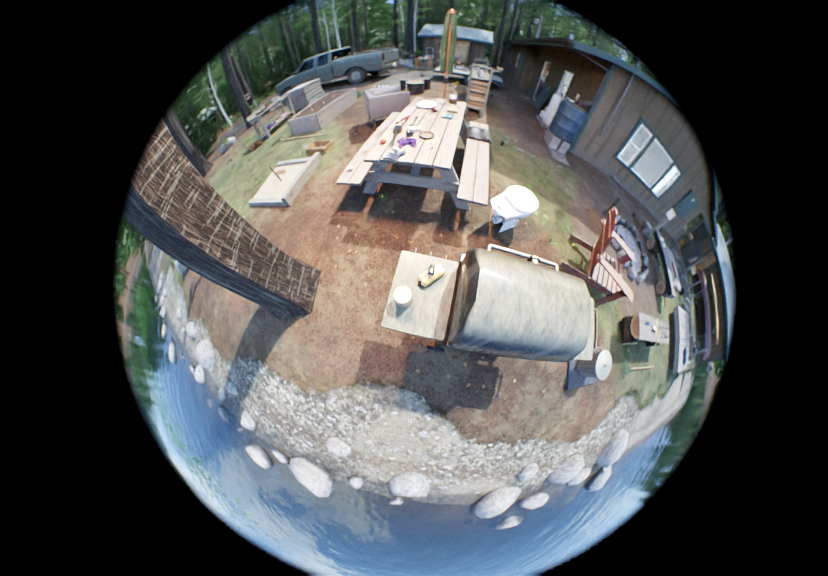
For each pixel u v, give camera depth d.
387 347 1.603
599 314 1.722
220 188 2.424
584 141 2.406
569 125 2.051
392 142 1.372
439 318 0.869
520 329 0.616
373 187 2.011
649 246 2.099
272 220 2.017
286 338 1.575
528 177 2.346
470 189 1.632
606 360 1.196
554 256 1.931
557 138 2.482
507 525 0.956
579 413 1.395
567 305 0.624
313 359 1.544
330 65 3.092
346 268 1.817
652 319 1.263
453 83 3.977
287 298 1.358
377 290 1.757
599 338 1.630
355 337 1.619
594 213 2.242
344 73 3.592
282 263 1.268
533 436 1.395
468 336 0.639
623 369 1.478
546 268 0.712
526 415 1.436
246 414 1.395
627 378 1.428
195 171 0.312
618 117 1.299
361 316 1.679
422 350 1.604
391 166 2.291
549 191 2.285
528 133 2.896
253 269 0.955
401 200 2.090
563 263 1.821
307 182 2.223
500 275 0.653
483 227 2.003
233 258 0.763
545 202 2.198
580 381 1.455
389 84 3.863
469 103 2.810
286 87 3.645
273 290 1.184
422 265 0.946
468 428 1.442
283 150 2.611
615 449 1.049
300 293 1.526
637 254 2.030
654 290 1.865
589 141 2.331
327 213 2.030
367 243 1.906
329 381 1.518
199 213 0.439
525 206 1.606
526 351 0.657
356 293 1.743
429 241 1.927
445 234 1.958
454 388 1.505
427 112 1.664
